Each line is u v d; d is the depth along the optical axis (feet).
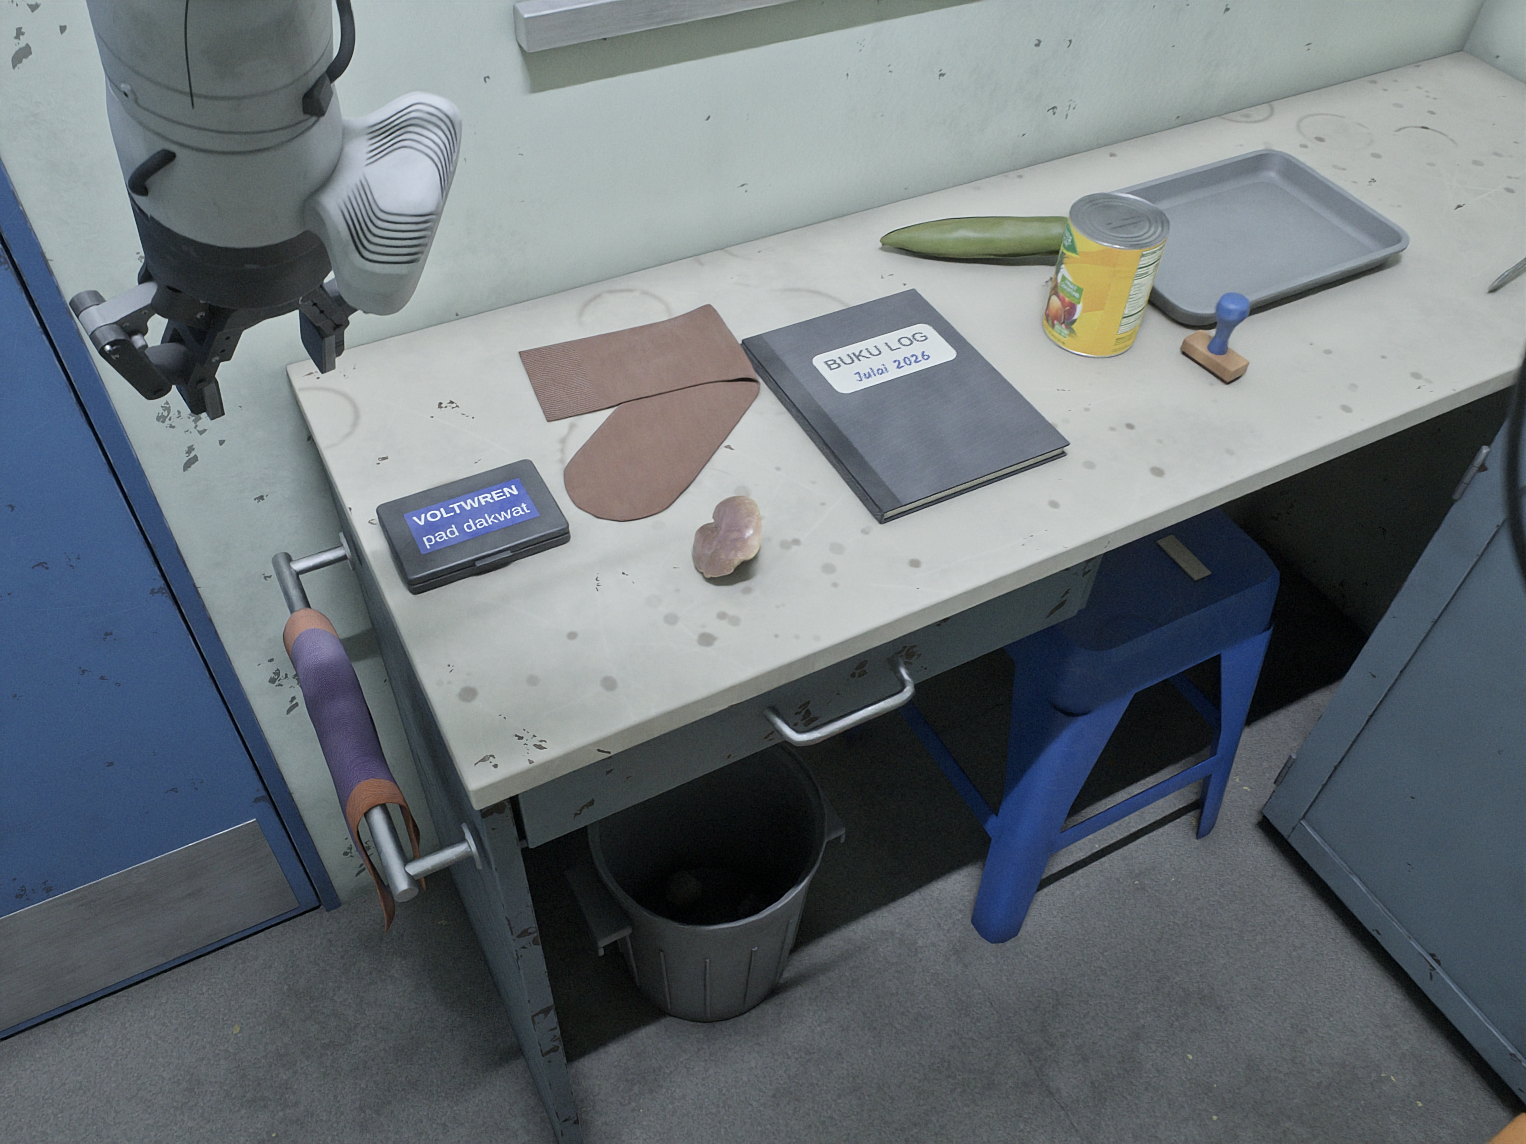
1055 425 3.066
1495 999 4.253
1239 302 3.085
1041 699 4.056
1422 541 5.471
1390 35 4.321
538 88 2.931
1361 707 4.330
